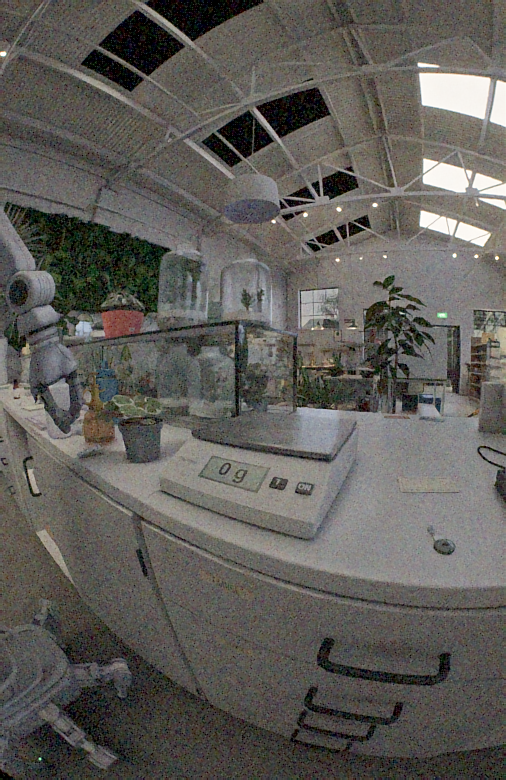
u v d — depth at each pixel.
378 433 0.621
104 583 0.444
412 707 0.131
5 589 0.578
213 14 0.949
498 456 0.384
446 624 0.132
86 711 0.221
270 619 0.216
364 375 3.166
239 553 0.232
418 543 0.208
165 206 4.600
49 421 0.496
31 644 0.283
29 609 0.551
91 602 0.593
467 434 0.548
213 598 0.253
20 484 0.992
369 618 0.166
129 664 0.498
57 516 0.540
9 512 1.191
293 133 3.667
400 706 0.133
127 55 1.232
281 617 0.209
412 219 7.085
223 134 3.365
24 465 0.564
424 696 0.127
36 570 0.808
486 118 1.848
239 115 3.010
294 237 7.470
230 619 0.245
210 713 0.361
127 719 0.256
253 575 0.221
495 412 0.533
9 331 1.995
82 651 0.477
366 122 3.448
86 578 0.527
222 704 0.330
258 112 2.963
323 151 4.266
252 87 1.933
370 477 0.379
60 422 0.400
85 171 2.837
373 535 0.235
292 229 7.267
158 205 4.448
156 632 0.364
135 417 0.461
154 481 0.362
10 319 2.378
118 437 0.569
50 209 2.540
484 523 0.209
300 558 0.210
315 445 0.321
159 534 0.282
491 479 0.305
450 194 3.273
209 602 0.258
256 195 1.948
